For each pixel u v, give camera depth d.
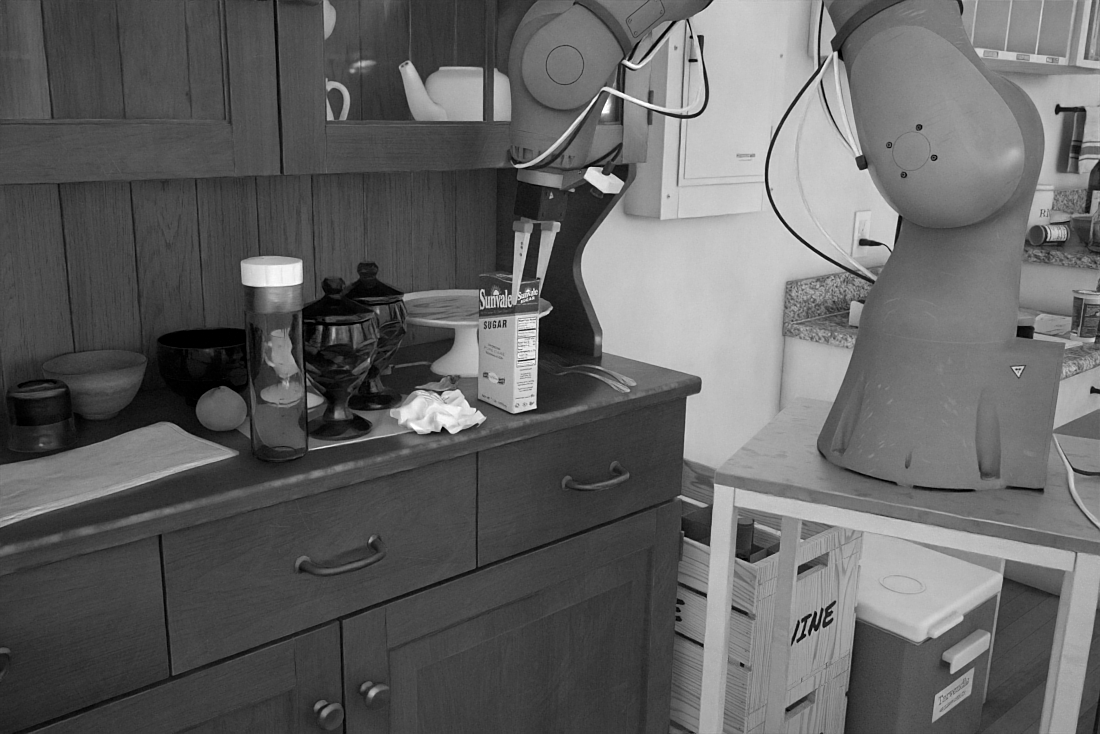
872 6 1.115
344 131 1.203
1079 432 2.685
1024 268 2.724
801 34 2.314
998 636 2.568
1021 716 2.229
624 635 1.594
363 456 1.190
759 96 2.090
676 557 1.642
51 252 1.323
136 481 1.087
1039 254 2.679
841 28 1.154
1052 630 2.603
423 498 1.268
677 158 1.970
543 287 1.744
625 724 1.641
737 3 1.988
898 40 1.088
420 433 1.274
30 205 1.295
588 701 1.566
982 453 1.153
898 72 1.077
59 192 1.319
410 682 1.318
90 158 1.020
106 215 1.360
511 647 1.428
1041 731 1.405
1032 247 2.732
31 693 0.988
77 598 1.000
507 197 1.777
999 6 2.337
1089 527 1.037
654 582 1.616
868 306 1.202
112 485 1.073
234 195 1.473
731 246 2.295
